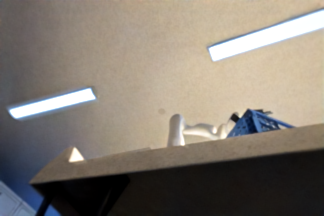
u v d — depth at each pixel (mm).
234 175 437
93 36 2019
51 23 2008
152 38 1946
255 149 363
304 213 472
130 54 2066
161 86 2213
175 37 1909
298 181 419
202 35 1864
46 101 2483
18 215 3013
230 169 428
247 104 2178
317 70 1879
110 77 2245
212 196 487
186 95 2228
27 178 3615
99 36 2010
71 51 2142
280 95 2067
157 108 2378
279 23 1697
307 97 2036
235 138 405
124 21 1897
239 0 1669
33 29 2069
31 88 2490
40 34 2088
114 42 2022
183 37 1899
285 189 437
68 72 2288
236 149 379
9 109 2671
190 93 2208
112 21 1913
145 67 2120
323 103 2045
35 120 2783
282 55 1854
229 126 910
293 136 360
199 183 467
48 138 2945
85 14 1913
